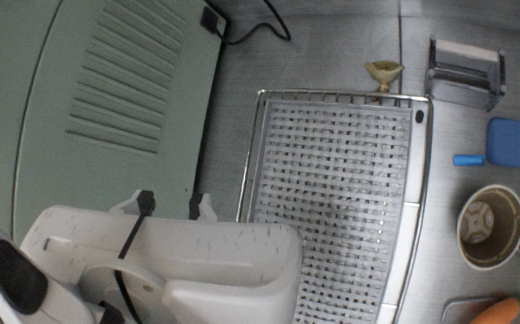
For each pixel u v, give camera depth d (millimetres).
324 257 369
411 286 343
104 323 89
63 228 175
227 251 170
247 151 447
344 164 380
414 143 378
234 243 177
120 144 352
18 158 226
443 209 345
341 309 344
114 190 347
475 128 340
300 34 481
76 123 290
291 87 472
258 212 419
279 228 189
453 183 344
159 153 416
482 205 317
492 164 313
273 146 426
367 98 385
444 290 319
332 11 449
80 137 294
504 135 303
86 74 294
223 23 518
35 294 80
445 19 376
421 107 380
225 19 537
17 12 197
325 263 367
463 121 350
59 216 187
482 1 295
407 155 346
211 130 523
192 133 479
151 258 165
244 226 191
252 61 511
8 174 214
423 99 351
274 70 490
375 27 427
